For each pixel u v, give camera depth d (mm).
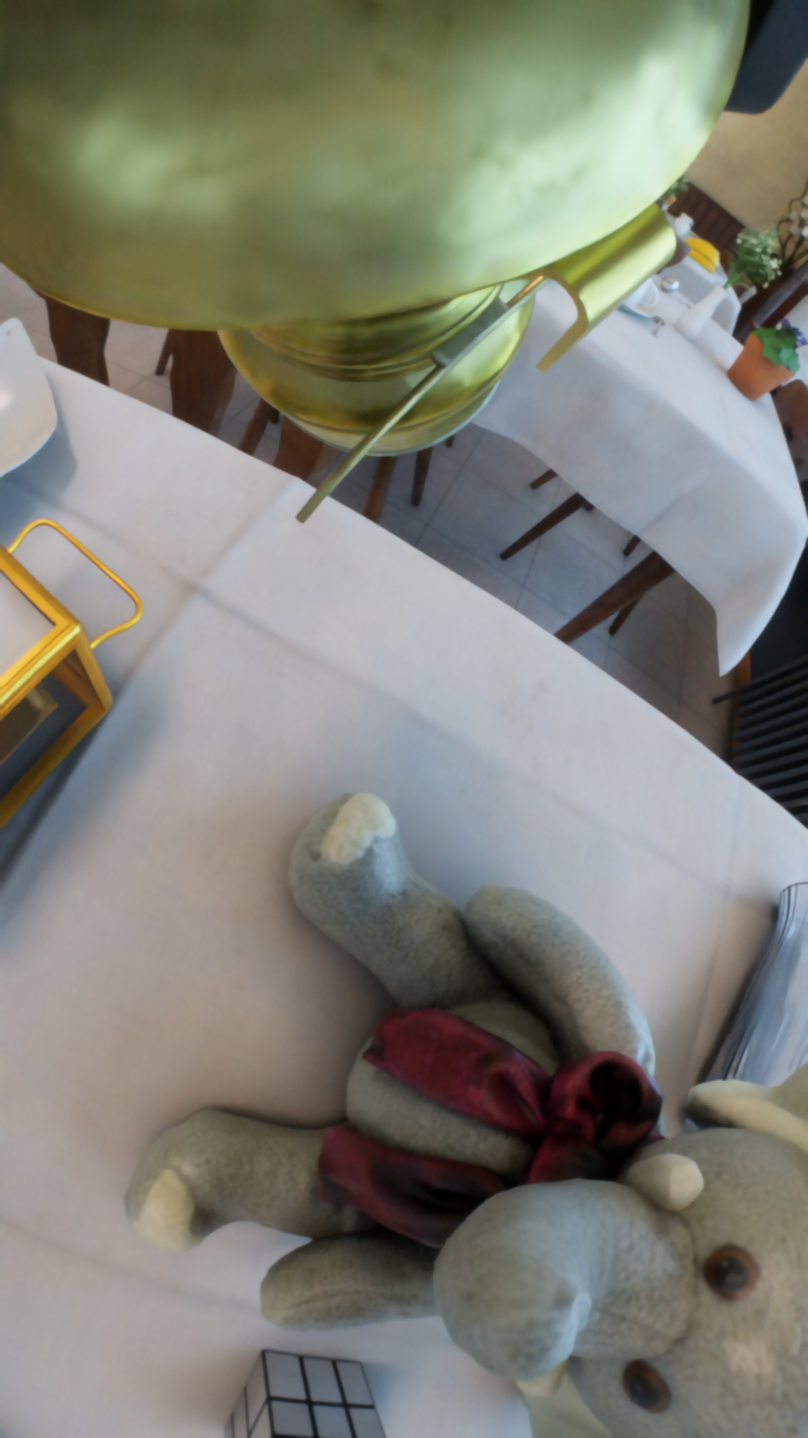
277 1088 191
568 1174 107
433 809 262
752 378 728
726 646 794
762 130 1714
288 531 288
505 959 187
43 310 1160
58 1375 101
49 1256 125
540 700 310
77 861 195
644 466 681
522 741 295
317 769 249
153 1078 174
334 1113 194
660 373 612
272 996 206
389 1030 161
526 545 1318
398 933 195
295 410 65
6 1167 135
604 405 631
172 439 283
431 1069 145
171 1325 128
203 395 440
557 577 1441
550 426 701
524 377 644
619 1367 59
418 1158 127
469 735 284
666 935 287
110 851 202
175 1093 175
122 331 1229
